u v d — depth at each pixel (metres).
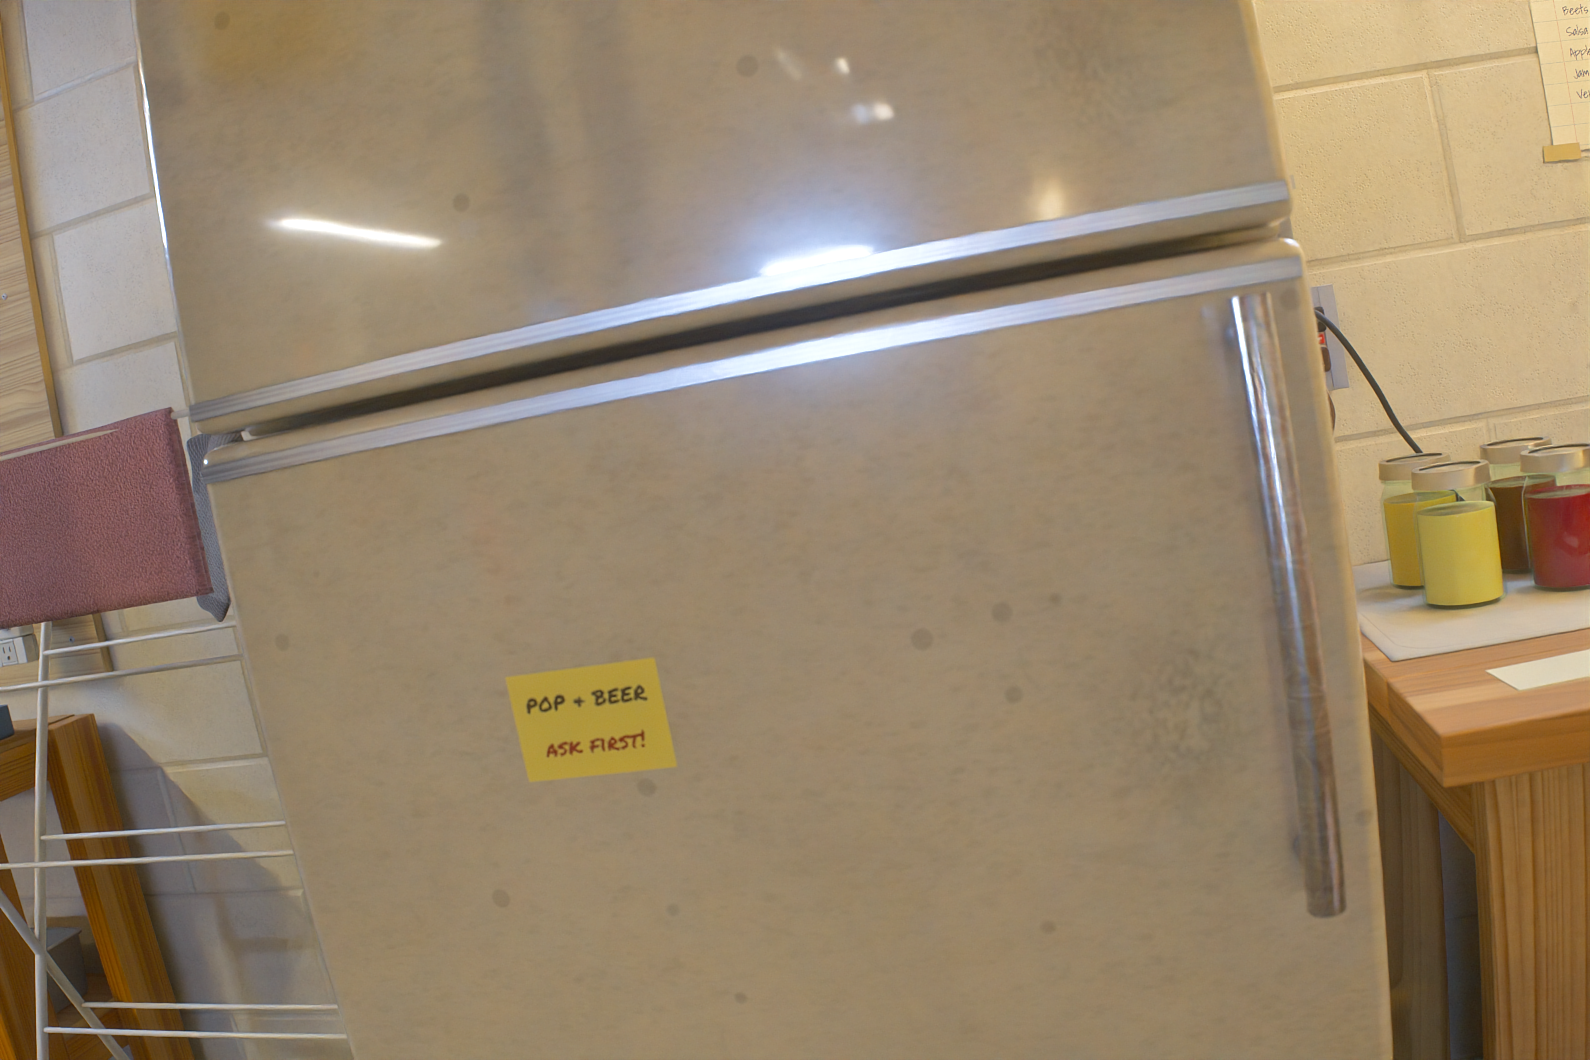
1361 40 1.303
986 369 0.708
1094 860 0.729
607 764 0.781
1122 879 0.727
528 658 0.784
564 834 0.794
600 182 0.738
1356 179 1.324
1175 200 0.674
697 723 0.767
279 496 0.806
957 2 0.685
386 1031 0.843
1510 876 0.827
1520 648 0.930
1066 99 0.681
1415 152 1.307
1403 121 1.305
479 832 0.806
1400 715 0.898
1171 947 0.726
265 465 0.804
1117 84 0.674
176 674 1.702
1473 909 1.389
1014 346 0.703
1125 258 0.747
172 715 1.712
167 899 1.758
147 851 1.753
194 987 1.770
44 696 1.492
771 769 0.761
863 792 0.751
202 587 1.011
